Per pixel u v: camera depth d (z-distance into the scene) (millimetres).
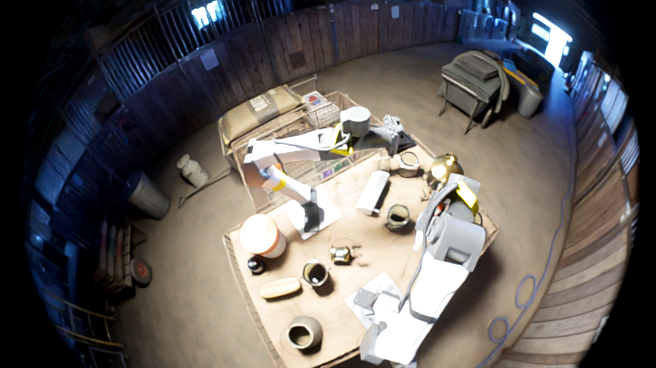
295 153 509
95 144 1524
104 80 1156
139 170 1577
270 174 594
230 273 1471
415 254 703
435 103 2433
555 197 1308
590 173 819
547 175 1502
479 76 1470
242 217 1782
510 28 5168
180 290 1367
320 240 792
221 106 2755
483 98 1497
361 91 2729
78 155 2077
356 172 962
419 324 201
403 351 197
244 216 1786
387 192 879
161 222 1845
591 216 588
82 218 1734
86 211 1797
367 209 786
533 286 915
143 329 1025
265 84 2923
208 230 1734
